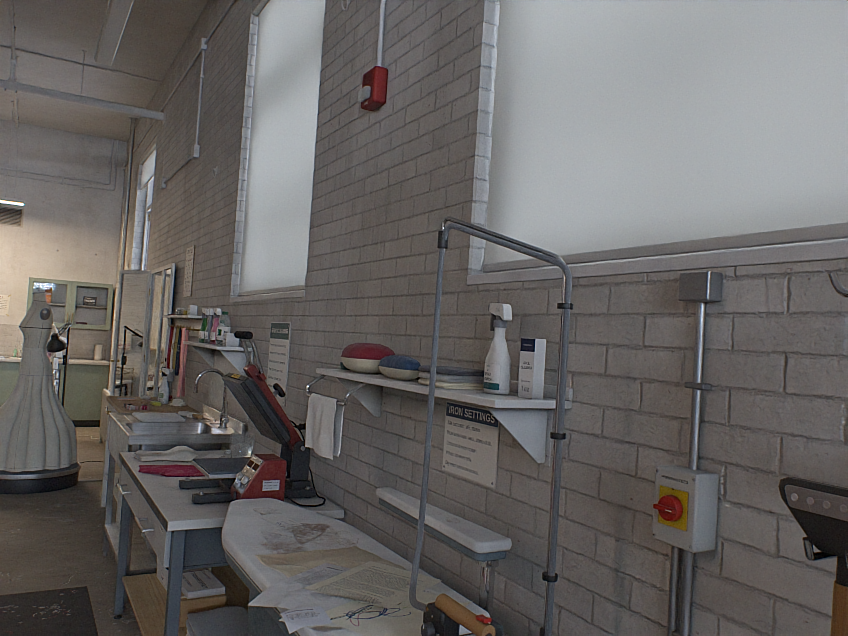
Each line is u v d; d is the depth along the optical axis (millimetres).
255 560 1786
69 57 7329
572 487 1637
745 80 1366
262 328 3861
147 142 8543
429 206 2326
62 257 10184
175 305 6167
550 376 1733
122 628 3431
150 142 8311
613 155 1665
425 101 2403
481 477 1946
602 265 1598
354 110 2944
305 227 3512
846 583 728
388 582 1679
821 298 1156
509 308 1722
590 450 1594
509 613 1806
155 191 7683
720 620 1275
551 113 1879
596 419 1585
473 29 2164
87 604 3682
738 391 1277
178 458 3449
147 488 2842
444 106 2286
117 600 3537
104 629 3407
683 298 1348
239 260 4554
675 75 1519
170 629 2403
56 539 4749
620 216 1631
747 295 1275
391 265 2539
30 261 9985
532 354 1647
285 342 3482
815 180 1229
